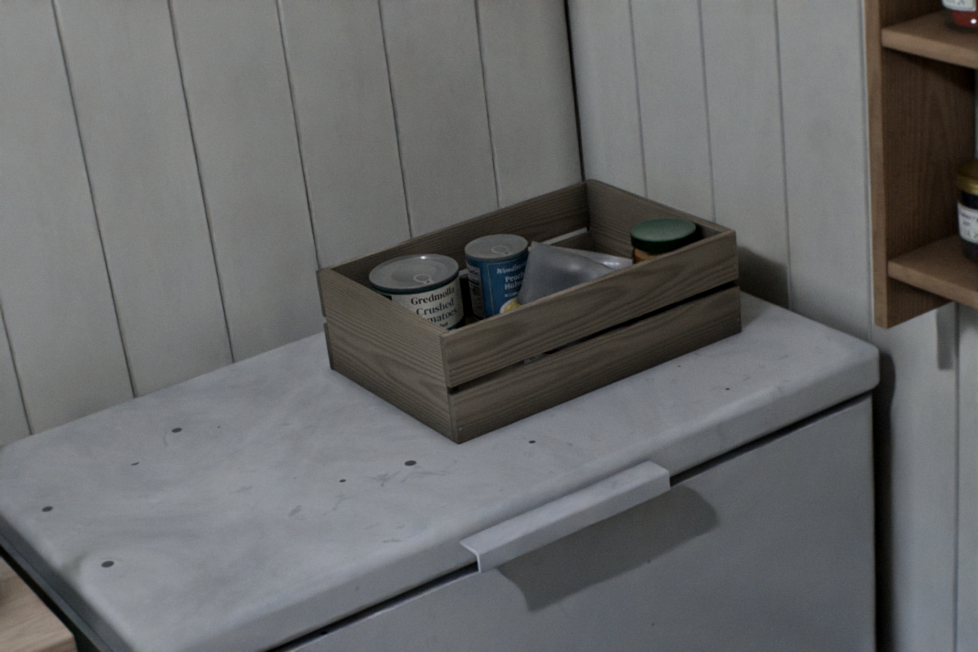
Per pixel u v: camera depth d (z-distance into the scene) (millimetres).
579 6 2481
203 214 2314
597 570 2018
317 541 1888
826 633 2263
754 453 2092
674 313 2150
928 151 1916
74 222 2223
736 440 2063
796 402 2096
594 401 2099
